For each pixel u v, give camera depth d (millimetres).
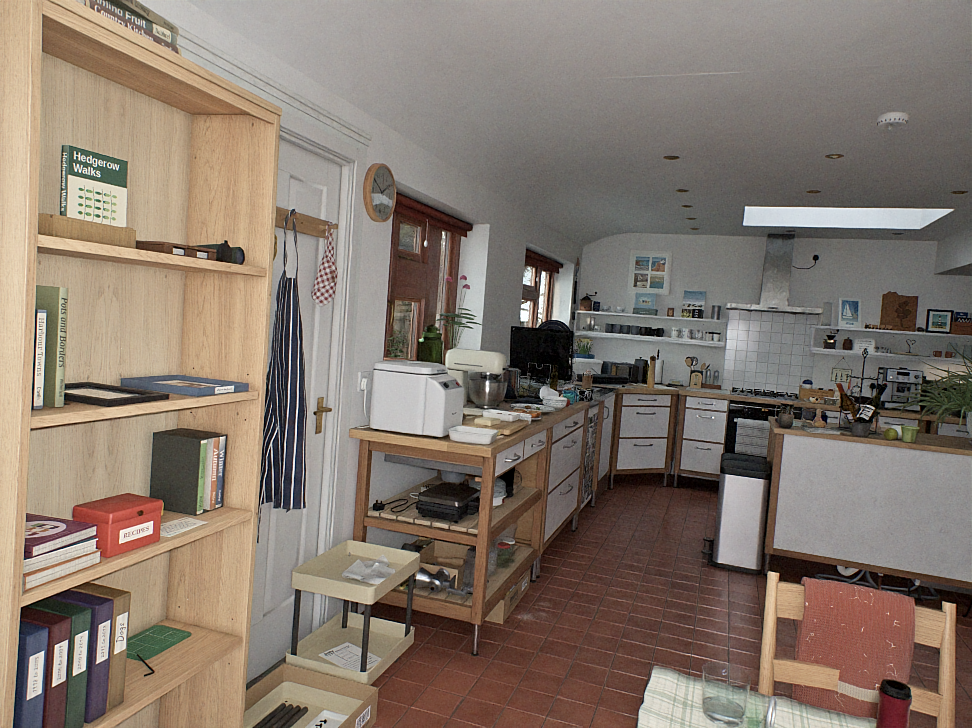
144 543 1672
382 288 3242
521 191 4778
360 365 3113
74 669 1536
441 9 2290
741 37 2338
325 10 2240
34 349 1424
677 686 1336
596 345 7349
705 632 3432
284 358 2508
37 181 1317
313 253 2778
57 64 1639
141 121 1868
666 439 6478
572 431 4515
